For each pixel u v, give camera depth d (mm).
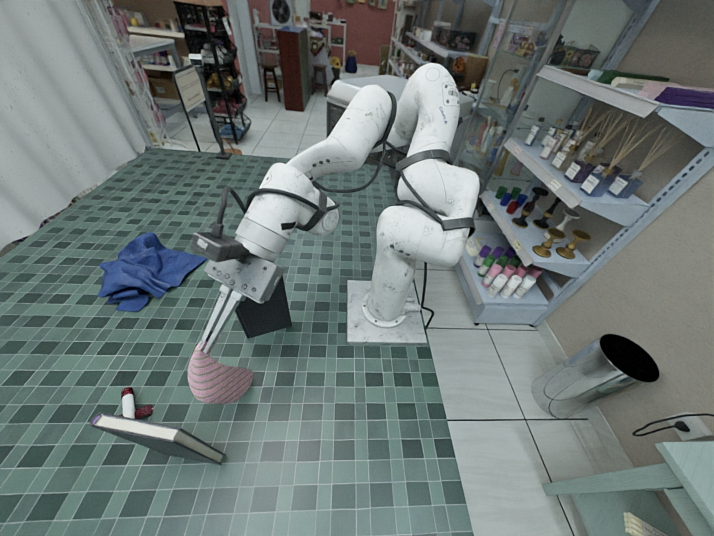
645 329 1064
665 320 1001
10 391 509
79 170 959
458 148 1790
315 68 4691
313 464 473
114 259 764
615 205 1010
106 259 762
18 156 770
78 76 933
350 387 574
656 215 1026
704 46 923
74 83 927
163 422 497
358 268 832
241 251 348
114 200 959
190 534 400
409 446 507
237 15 3952
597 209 1024
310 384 570
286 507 431
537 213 1544
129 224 876
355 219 1017
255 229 380
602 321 1238
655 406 1021
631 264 1125
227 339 625
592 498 935
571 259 1264
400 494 455
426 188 492
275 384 563
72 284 691
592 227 1306
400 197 529
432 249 470
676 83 933
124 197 978
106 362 563
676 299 971
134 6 3197
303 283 767
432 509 446
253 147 3098
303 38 3861
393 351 643
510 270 1436
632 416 1098
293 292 741
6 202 740
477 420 1230
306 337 647
